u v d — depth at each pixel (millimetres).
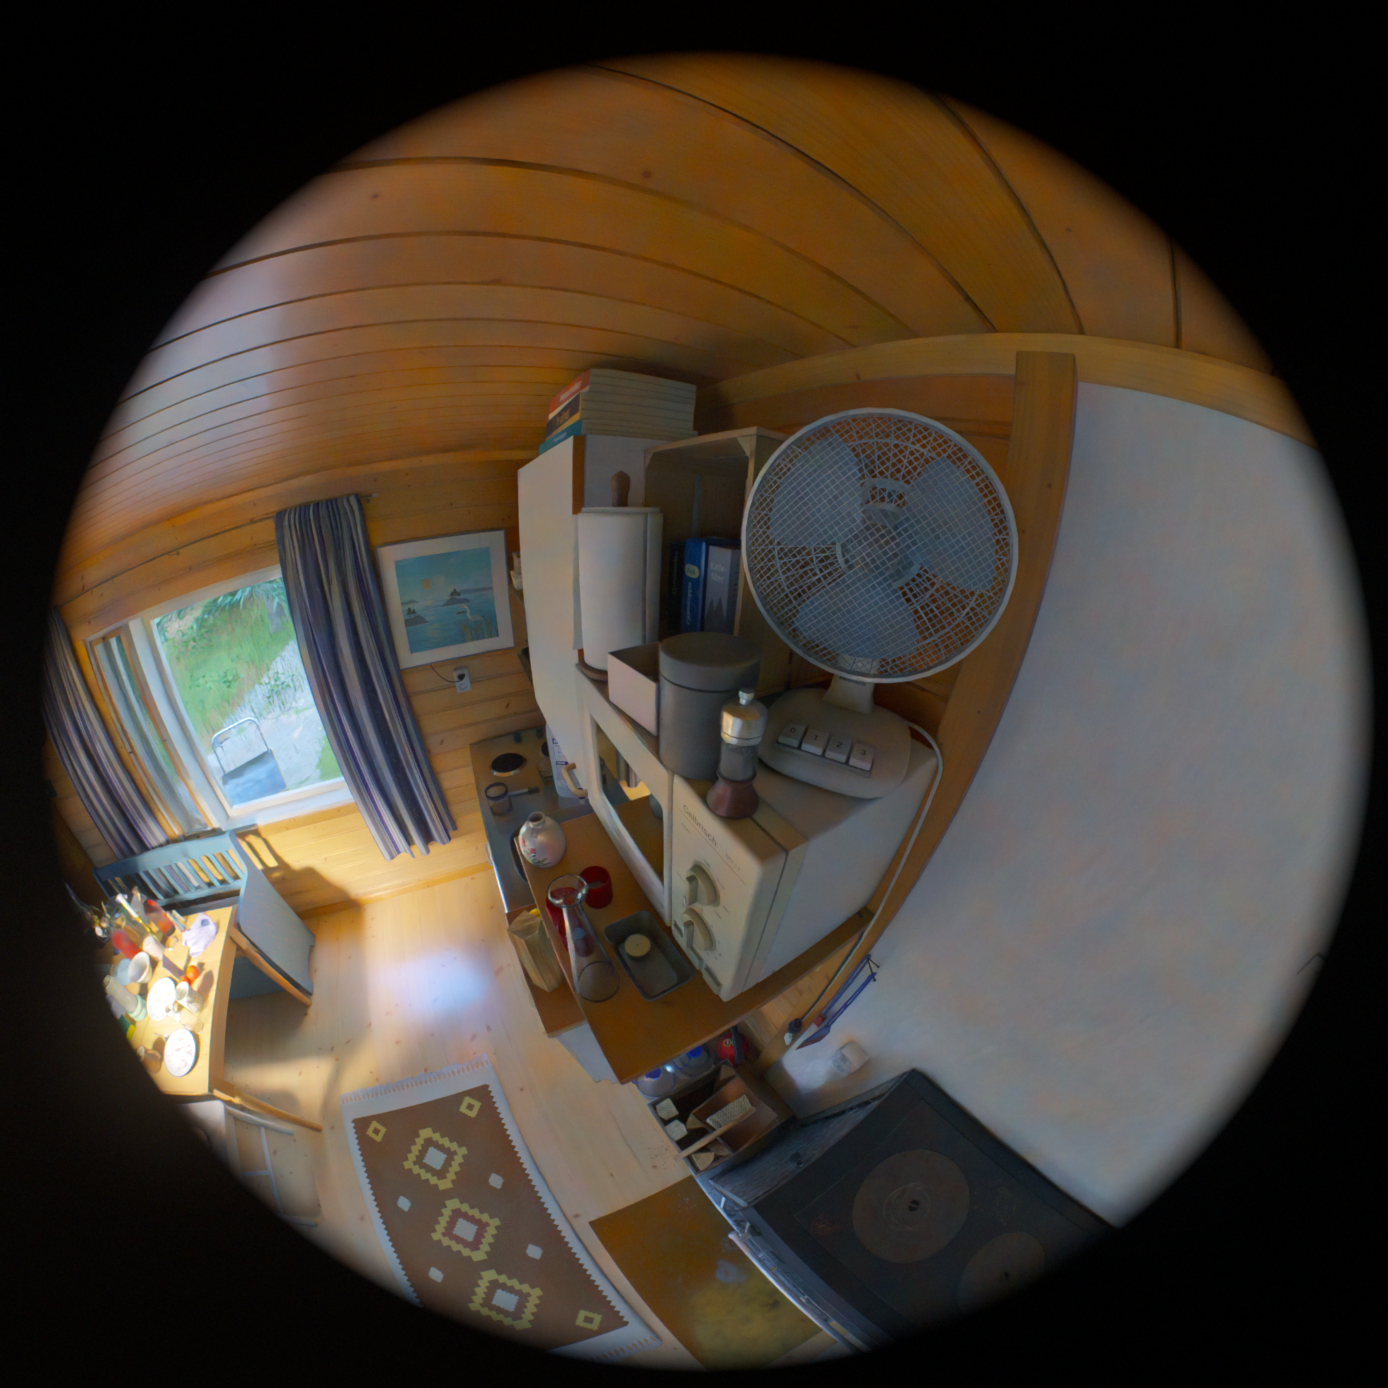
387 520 1147
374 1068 949
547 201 122
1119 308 105
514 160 74
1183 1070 146
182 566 645
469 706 1681
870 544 315
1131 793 274
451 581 1391
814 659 392
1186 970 191
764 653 493
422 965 1478
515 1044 1260
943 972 513
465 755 1764
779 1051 1010
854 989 709
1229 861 169
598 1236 596
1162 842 242
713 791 351
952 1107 465
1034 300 156
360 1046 1008
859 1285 178
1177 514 182
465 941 1662
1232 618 160
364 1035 1061
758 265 222
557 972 827
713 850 358
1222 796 183
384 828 1553
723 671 330
